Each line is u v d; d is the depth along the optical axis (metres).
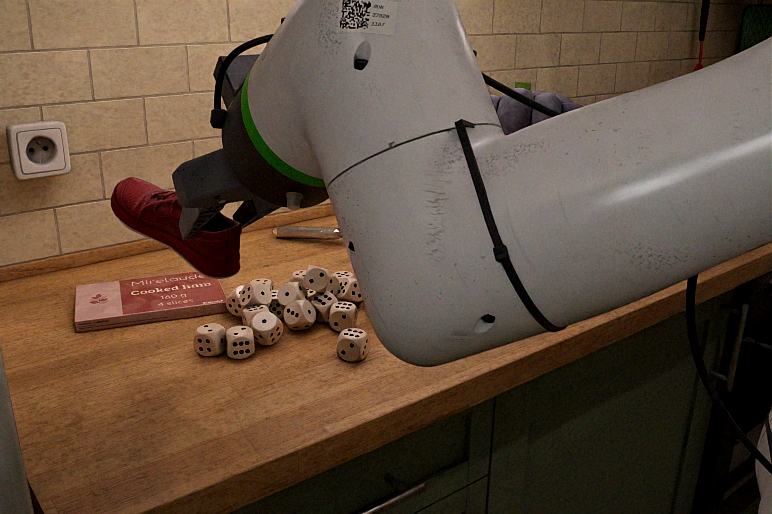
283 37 0.405
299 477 0.680
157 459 0.651
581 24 1.681
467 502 0.929
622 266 0.328
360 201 0.372
